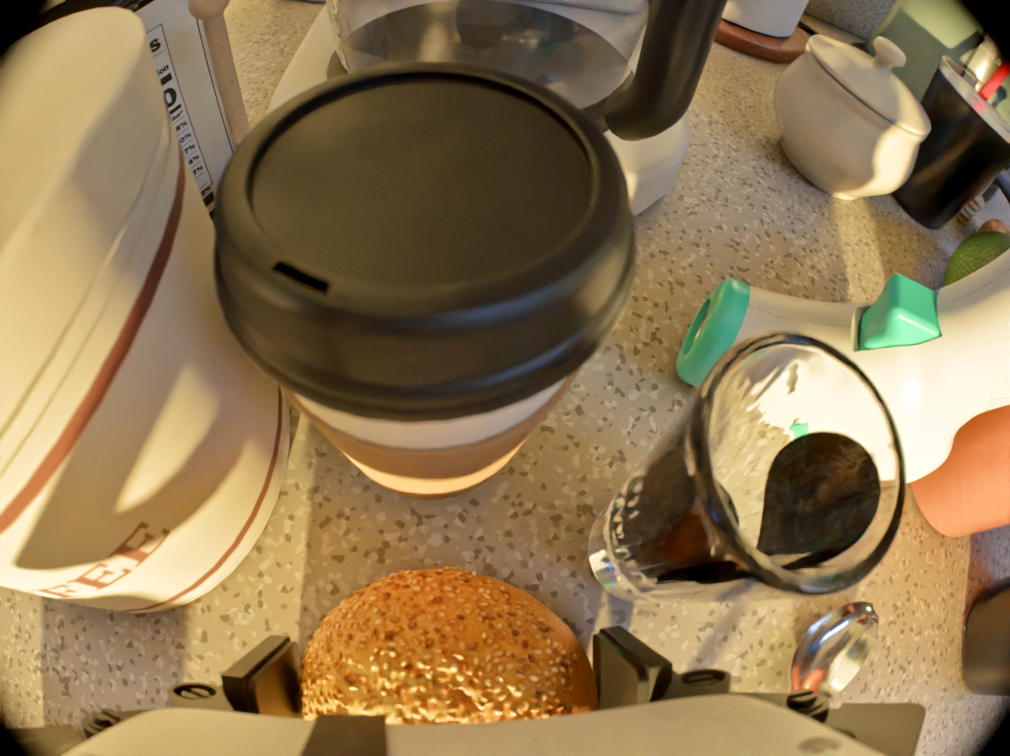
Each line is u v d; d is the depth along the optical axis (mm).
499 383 67
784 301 144
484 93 81
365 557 149
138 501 83
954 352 98
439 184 70
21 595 123
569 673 116
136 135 59
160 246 73
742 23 289
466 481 122
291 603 141
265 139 69
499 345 63
